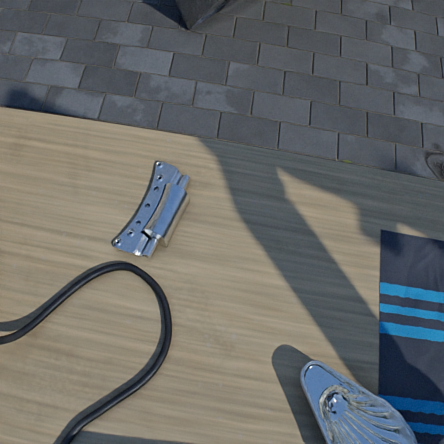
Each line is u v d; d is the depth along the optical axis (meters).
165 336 0.697
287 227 0.783
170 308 0.722
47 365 0.678
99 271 0.727
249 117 1.813
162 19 1.980
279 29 1.994
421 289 0.754
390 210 0.806
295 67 1.919
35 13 1.964
